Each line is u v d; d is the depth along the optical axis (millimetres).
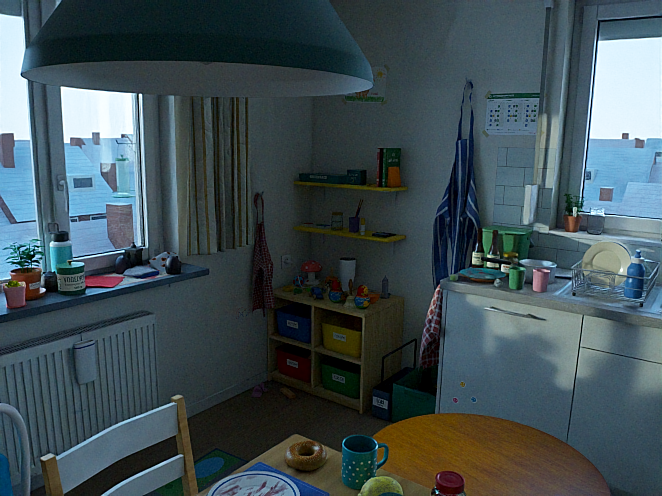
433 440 1978
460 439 1987
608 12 2564
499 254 2658
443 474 1127
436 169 3119
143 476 1398
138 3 405
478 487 1704
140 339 2595
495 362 2464
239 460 2651
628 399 2147
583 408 2259
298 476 1289
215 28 399
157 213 2865
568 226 2745
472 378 2544
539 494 1669
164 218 2892
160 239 2903
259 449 2765
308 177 3432
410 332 3389
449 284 2497
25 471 1708
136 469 2563
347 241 3566
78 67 599
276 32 418
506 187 2894
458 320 2542
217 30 399
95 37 398
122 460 2632
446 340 2595
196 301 3005
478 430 2051
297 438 1457
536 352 2344
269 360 3536
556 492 1678
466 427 2073
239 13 411
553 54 2651
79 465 1244
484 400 2524
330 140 3523
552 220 2828
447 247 3153
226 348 3240
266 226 3374
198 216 2811
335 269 3660
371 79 519
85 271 2562
